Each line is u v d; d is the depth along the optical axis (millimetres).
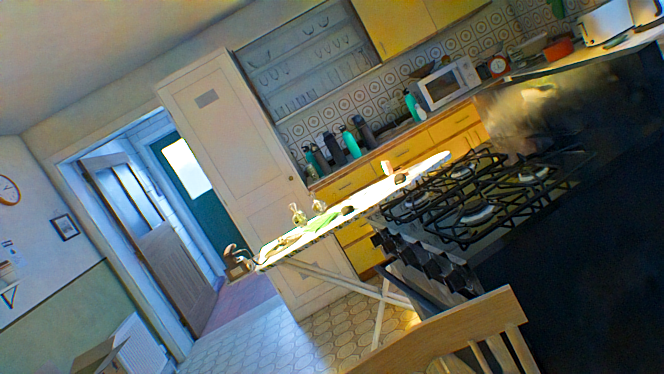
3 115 3087
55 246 3349
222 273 6076
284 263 2096
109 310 3546
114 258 3840
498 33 3888
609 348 1074
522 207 1065
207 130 3248
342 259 3456
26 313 2768
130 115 3698
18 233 3064
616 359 1081
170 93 3185
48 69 2758
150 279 4143
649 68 1067
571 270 1039
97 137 3698
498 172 1383
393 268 1690
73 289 3283
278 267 3428
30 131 3662
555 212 1022
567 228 1032
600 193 1050
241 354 3492
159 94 3179
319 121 3851
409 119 3778
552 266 1026
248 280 5375
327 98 3838
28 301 2832
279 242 2115
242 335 3847
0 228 2936
